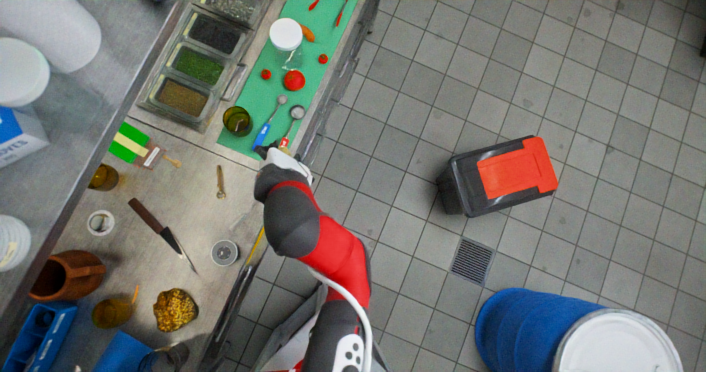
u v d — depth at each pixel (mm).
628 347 1428
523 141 1771
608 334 1434
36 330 1077
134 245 1199
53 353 1119
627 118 2381
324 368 574
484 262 2228
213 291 1196
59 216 676
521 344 1639
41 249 667
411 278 2146
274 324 2059
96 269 1058
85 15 682
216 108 1270
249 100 1292
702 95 2441
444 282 2156
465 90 2330
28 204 673
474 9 2412
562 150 2320
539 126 2331
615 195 2303
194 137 1261
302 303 2085
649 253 2266
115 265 1187
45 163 684
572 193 2285
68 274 1013
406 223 2188
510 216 2238
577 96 2378
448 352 2103
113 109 707
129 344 1147
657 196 2321
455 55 2358
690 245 2292
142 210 1195
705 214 2327
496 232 2218
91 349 1148
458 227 2206
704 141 2396
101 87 711
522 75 2371
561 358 1399
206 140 1262
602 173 2317
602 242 2255
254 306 2065
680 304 2235
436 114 2295
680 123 2402
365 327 625
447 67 2343
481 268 2182
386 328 2098
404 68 2322
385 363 1399
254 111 1287
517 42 2401
